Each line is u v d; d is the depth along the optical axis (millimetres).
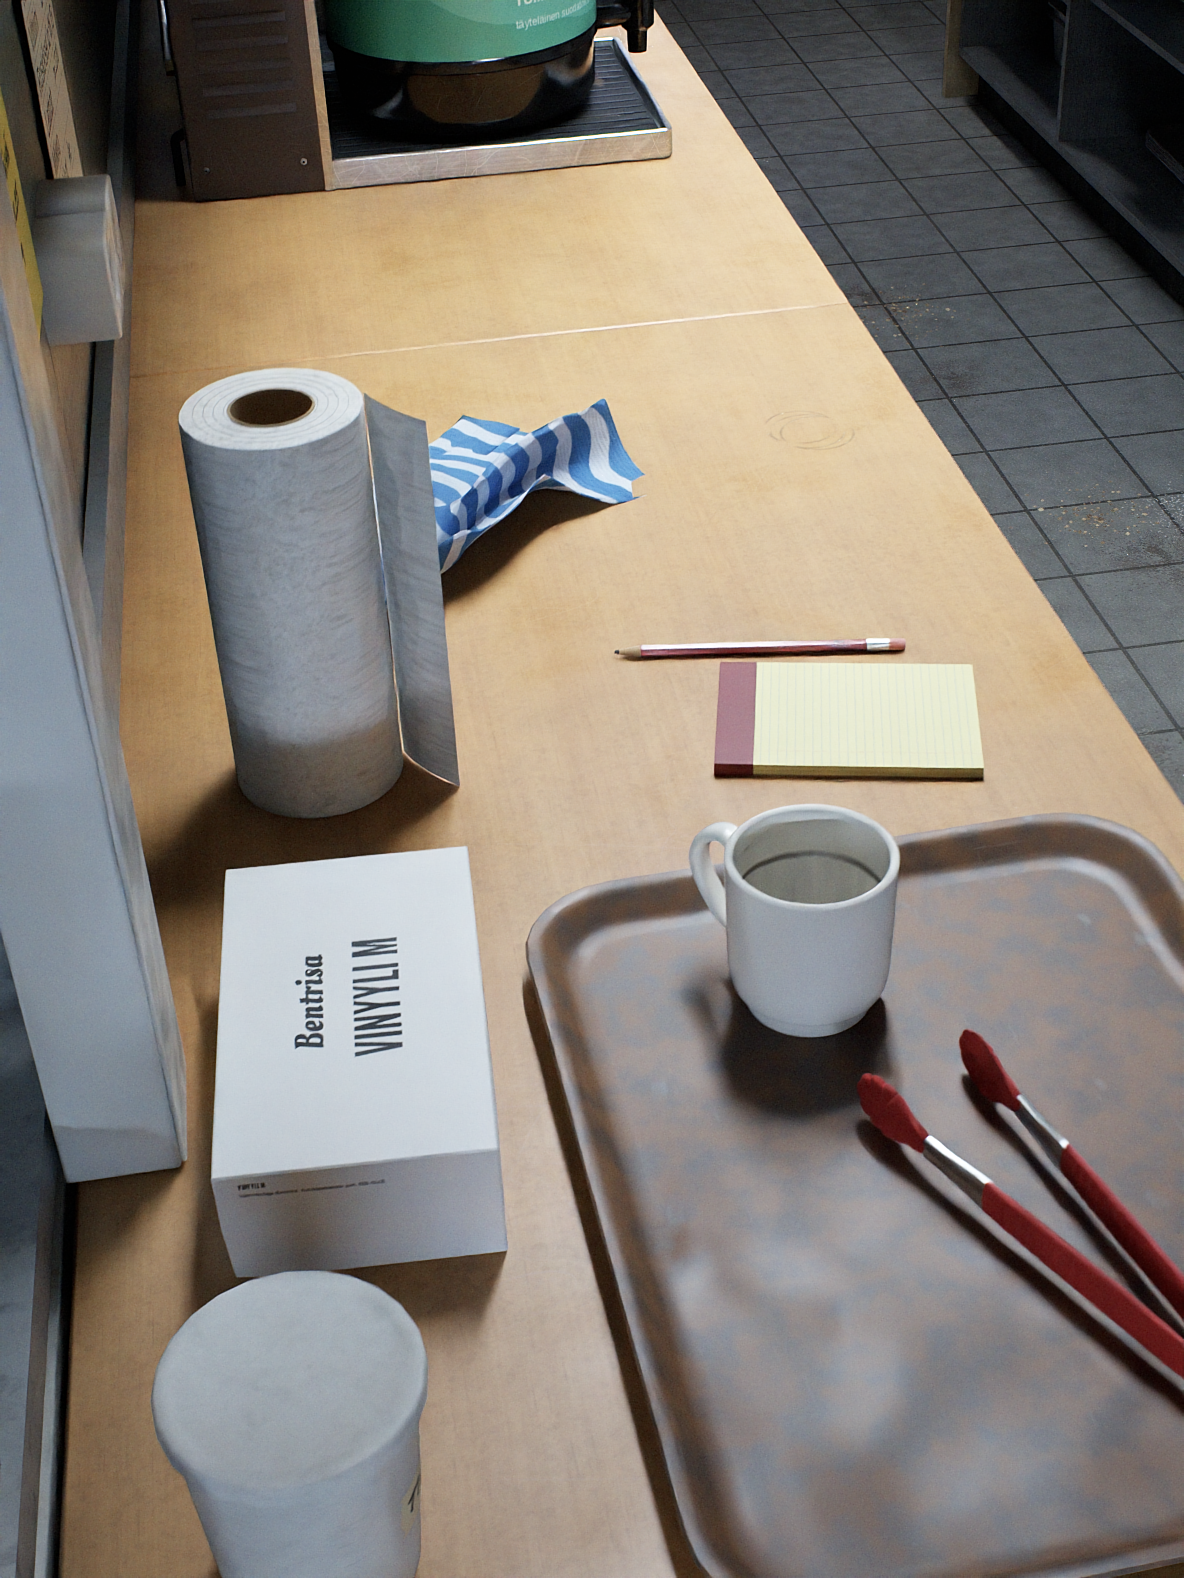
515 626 1331
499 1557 794
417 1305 893
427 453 1074
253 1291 768
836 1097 975
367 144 2002
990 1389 840
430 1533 803
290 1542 725
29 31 1361
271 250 1854
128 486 1504
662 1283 890
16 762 824
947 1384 843
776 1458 818
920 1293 881
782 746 1200
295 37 1882
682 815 1164
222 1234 929
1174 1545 763
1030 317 3805
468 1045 930
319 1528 722
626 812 1168
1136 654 2897
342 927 999
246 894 1022
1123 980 1032
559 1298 893
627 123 2022
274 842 1159
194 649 1324
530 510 1453
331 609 1105
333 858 1145
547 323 1705
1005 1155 942
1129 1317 846
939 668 1259
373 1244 902
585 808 1173
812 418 1549
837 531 1413
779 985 981
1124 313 3804
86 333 1285
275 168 1945
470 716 1251
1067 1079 979
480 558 1402
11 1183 904
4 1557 756
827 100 4804
